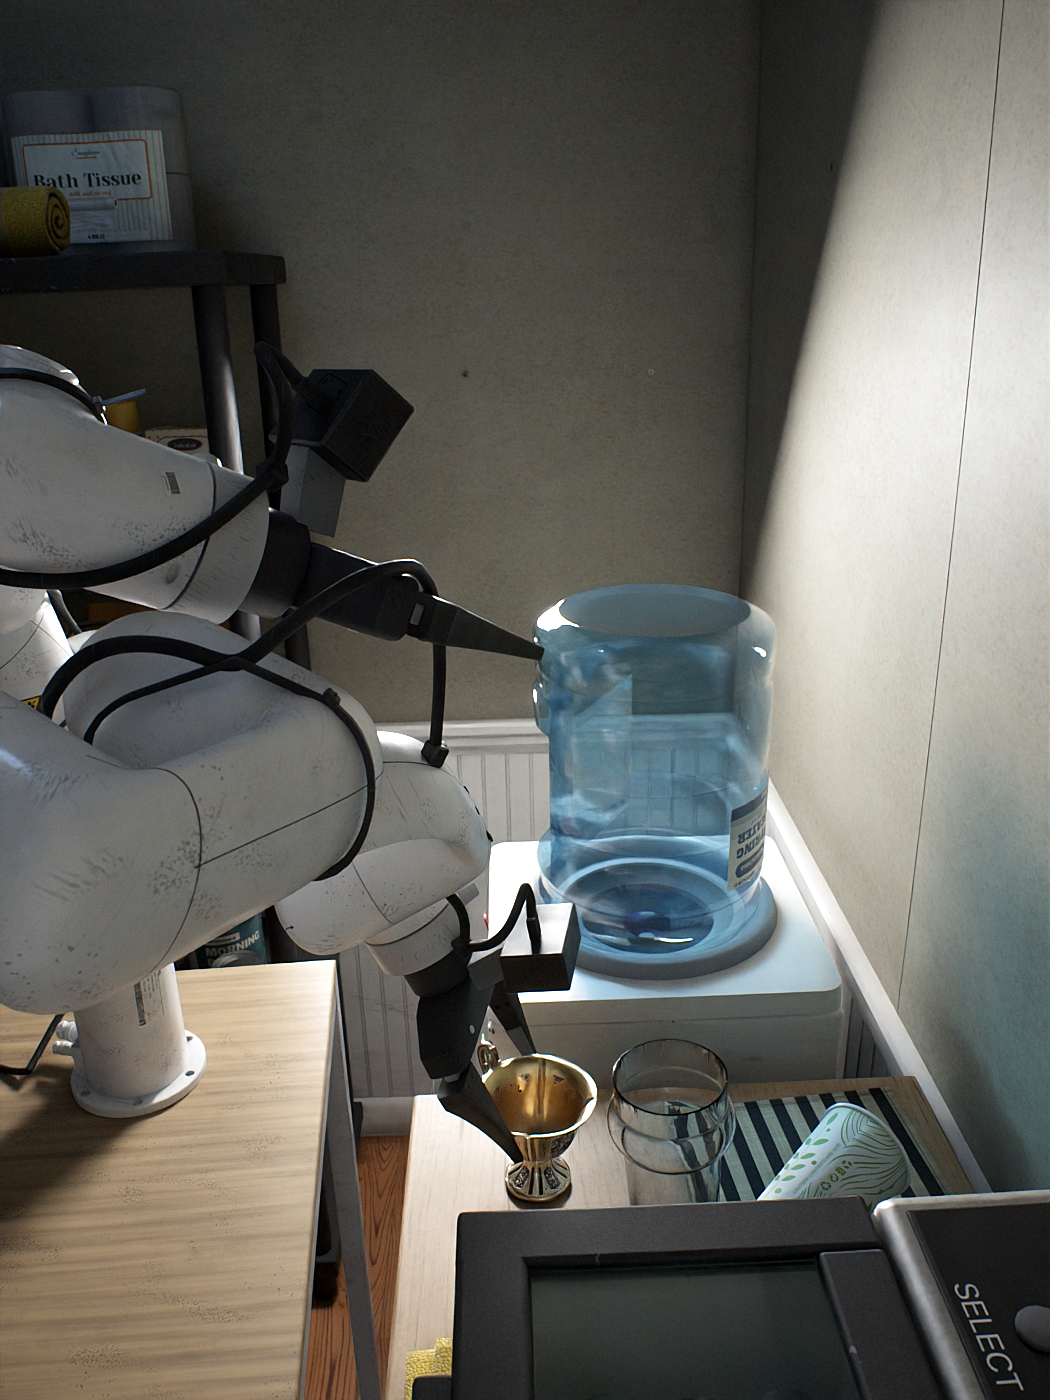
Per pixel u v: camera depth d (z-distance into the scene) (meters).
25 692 0.892
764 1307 0.471
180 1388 0.746
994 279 0.840
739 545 1.797
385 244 1.624
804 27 1.319
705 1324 0.474
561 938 0.780
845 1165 0.801
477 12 1.519
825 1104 0.954
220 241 1.616
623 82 1.555
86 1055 1.008
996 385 0.845
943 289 0.939
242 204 1.599
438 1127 0.943
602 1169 0.894
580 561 1.800
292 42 1.527
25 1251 0.858
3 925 0.324
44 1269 0.841
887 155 1.059
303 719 0.423
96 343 1.662
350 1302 1.384
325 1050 1.088
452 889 0.702
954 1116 0.968
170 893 0.365
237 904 0.406
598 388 1.705
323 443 0.529
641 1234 0.448
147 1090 1.015
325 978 1.202
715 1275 0.464
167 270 1.248
